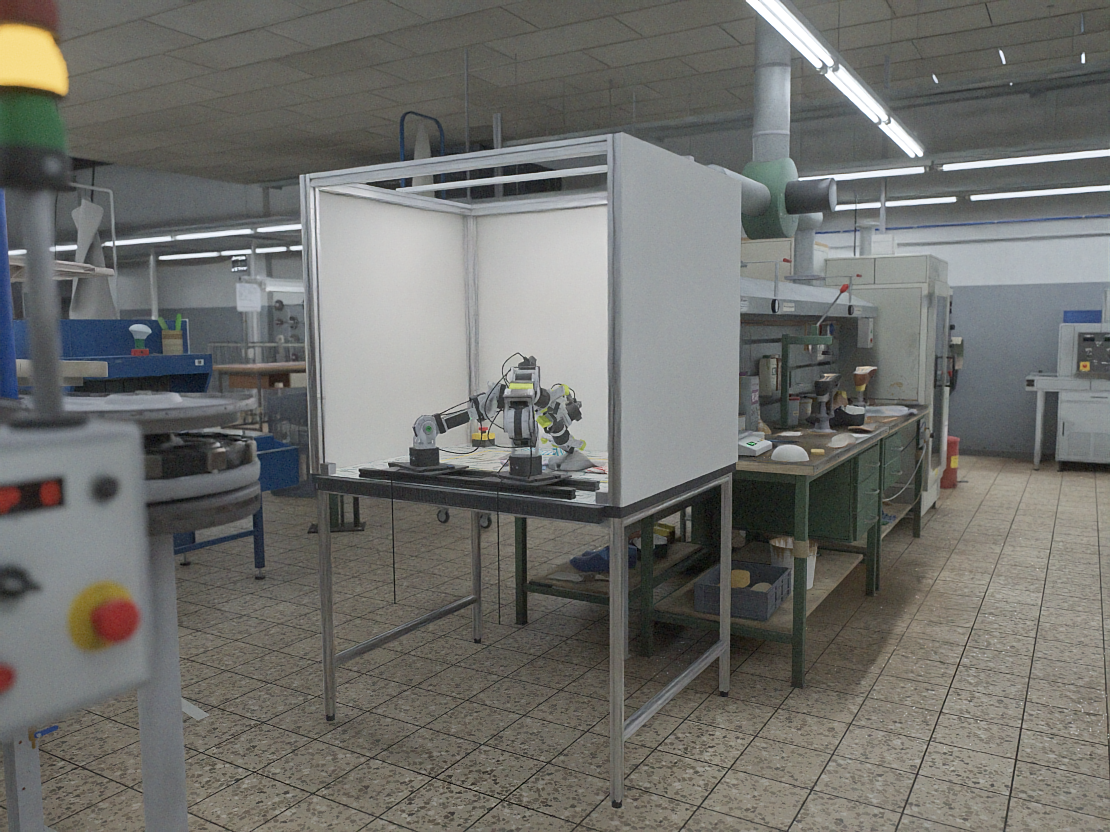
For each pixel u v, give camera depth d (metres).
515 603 4.357
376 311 3.219
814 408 5.031
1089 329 7.857
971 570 4.879
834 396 5.271
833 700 3.202
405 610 4.261
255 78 8.135
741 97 8.955
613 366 2.366
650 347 2.489
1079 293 8.520
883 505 5.619
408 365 3.385
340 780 2.661
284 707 3.178
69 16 6.500
